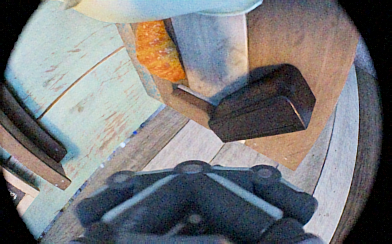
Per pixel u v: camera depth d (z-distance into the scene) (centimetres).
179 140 49.0
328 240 21.9
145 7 7.4
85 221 5.0
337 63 11.1
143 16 8.7
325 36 10.3
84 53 31.0
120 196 6.5
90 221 5.1
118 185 6.8
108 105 42.4
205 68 26.0
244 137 22.6
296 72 14.7
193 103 30.6
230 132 24.2
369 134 33.0
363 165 28.8
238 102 20.8
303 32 11.9
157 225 5.2
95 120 40.9
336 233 22.0
